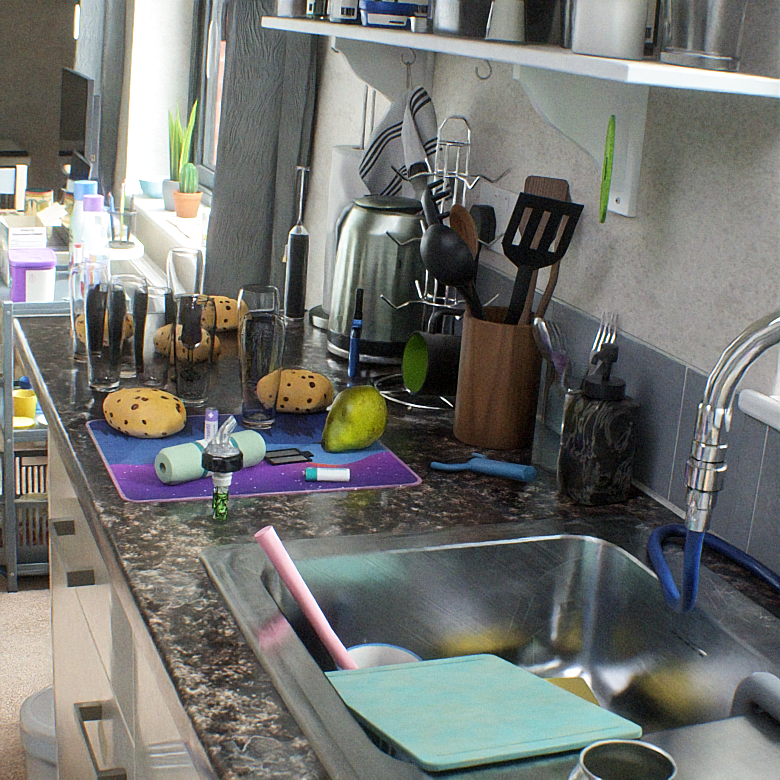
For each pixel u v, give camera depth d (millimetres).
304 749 935
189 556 1242
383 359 1923
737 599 1231
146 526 1301
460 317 1704
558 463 1480
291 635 1100
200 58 4329
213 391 1752
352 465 1515
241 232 2586
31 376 1831
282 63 2472
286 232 2620
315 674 1039
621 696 1314
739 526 1346
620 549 1337
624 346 1546
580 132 1482
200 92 4336
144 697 1240
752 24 1297
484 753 930
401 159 1948
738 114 1331
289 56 2457
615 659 1333
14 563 3119
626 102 1492
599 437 1425
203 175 4316
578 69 1237
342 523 1352
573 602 1372
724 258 1368
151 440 1542
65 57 5808
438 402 1783
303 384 1667
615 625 1336
